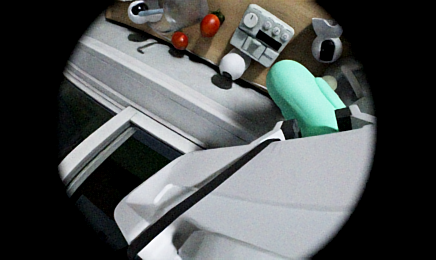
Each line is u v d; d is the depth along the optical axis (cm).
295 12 31.6
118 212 6.1
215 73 51.2
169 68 45.0
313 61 37.3
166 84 35.2
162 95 37.0
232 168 5.7
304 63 38.7
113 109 46.5
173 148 41.2
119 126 38.9
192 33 46.5
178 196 7.3
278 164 5.5
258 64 44.7
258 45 35.1
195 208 5.9
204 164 8.7
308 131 11.1
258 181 5.2
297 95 11.6
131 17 39.3
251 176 5.7
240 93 48.0
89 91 47.7
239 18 38.1
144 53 46.5
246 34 35.5
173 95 35.3
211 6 38.7
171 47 54.3
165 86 34.7
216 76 50.2
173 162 11.2
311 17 30.7
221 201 5.6
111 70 39.2
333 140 5.0
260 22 32.3
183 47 45.4
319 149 5.0
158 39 55.8
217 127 36.2
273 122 43.6
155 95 38.2
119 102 46.8
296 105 11.9
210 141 41.4
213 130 37.6
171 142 40.8
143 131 41.7
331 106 11.4
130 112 42.8
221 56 47.9
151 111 44.0
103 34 47.9
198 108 34.6
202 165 8.7
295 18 32.6
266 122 42.6
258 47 36.4
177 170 9.9
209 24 37.1
